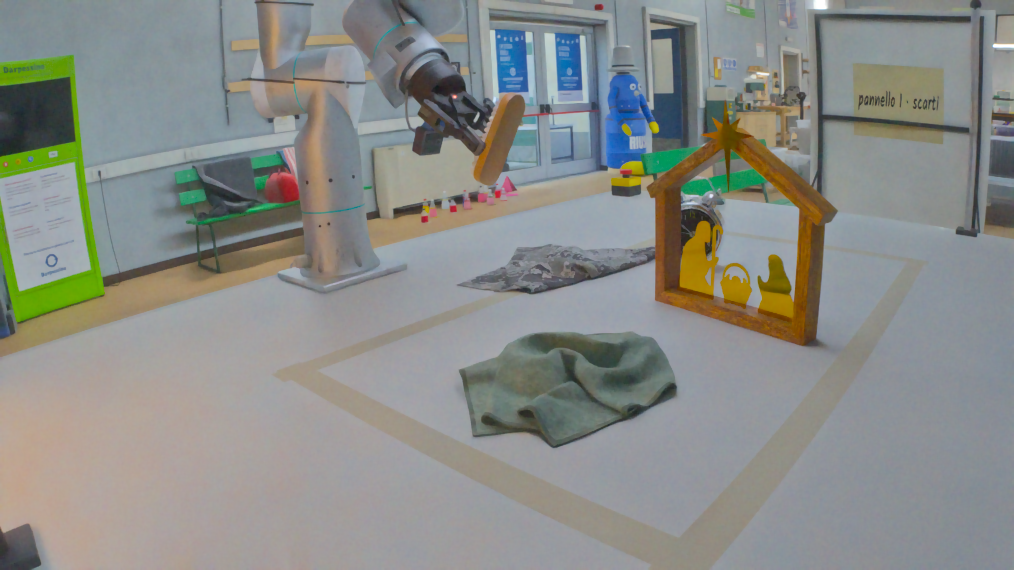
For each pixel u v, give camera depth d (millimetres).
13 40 3766
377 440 621
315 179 1137
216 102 5184
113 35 4345
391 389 733
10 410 685
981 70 3208
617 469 549
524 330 894
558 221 1625
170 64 4787
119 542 449
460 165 7082
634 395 677
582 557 440
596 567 429
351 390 734
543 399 639
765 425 597
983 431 521
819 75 4053
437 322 945
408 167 6584
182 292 4359
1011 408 552
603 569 426
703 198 1101
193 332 960
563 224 1585
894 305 890
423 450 599
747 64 12350
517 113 881
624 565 428
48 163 3921
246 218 5628
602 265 1125
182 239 5206
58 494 509
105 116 4469
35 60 3646
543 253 1271
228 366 819
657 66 11343
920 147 3691
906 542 399
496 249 1368
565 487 529
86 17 4134
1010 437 502
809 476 505
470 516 497
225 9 5024
